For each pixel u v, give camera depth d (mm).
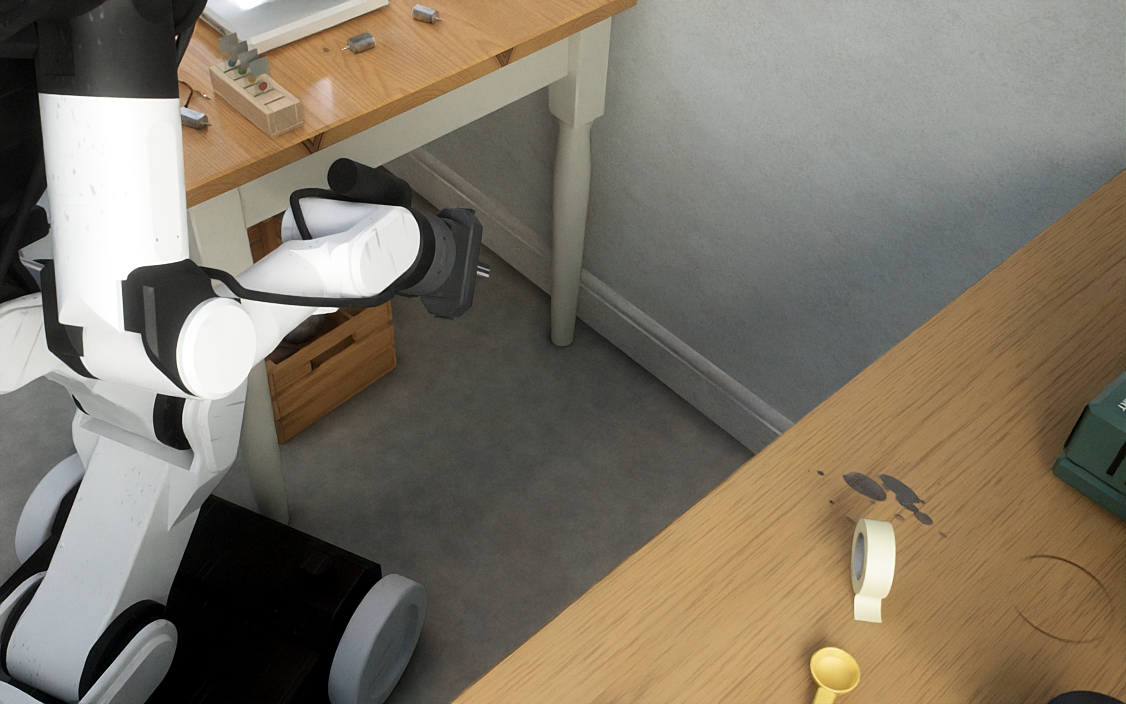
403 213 1103
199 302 880
